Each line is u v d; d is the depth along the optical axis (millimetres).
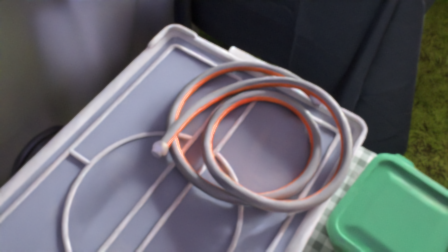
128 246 584
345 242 619
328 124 696
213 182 639
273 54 1486
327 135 688
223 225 602
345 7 1169
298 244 585
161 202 620
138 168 650
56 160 651
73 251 579
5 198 618
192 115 675
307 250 687
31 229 595
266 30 1421
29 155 1147
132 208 614
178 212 612
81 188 630
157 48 782
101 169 648
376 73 1241
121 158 659
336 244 631
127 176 642
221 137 682
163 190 630
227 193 607
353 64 1244
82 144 671
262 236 595
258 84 717
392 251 615
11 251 578
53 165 646
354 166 771
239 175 646
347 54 1259
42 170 646
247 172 649
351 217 645
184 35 800
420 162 1592
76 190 628
